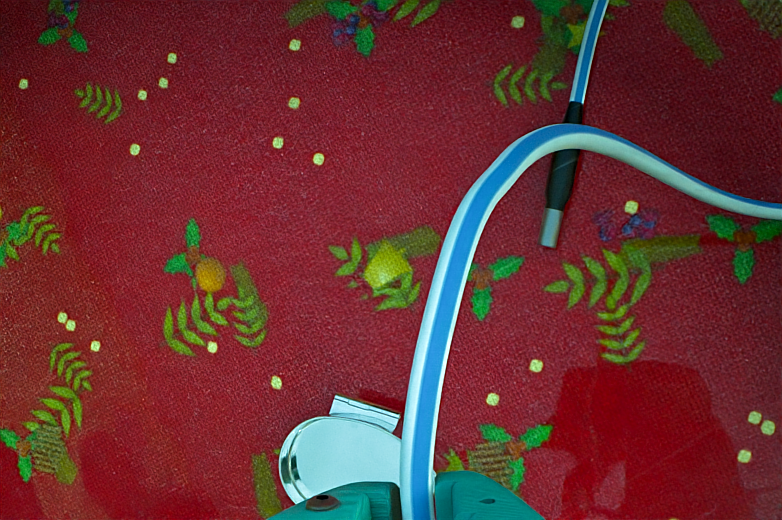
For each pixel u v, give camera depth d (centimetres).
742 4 25.6
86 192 32.9
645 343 28.2
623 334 28.4
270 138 30.7
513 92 28.1
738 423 27.7
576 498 29.6
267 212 31.1
